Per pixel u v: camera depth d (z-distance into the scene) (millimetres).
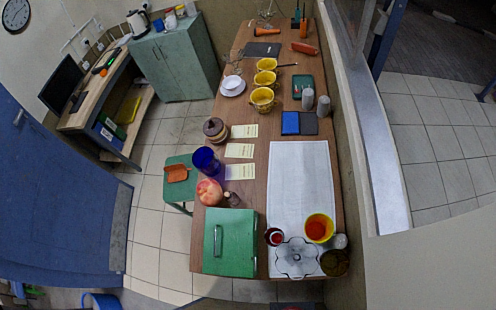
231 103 849
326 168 709
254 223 542
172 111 1753
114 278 833
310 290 1064
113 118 1436
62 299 551
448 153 1603
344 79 661
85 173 802
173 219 1246
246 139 760
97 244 771
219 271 448
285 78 934
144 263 1034
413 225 1282
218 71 1839
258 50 1033
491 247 105
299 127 775
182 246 1152
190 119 1707
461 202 1357
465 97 2024
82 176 772
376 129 537
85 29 880
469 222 139
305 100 785
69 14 648
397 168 478
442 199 1379
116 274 870
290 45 1080
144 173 1410
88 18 873
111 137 1144
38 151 432
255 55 1008
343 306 563
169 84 1555
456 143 1663
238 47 1069
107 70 1014
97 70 973
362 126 540
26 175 331
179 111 1753
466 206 1335
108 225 931
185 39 1195
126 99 1559
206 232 502
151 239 1142
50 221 441
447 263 157
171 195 913
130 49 1144
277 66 969
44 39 485
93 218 802
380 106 580
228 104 846
